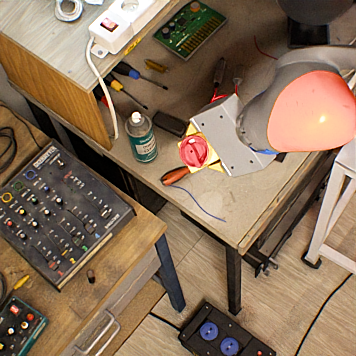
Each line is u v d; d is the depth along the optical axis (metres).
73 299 1.500
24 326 1.434
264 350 2.072
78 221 1.526
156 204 2.378
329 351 2.185
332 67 1.040
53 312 1.490
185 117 1.673
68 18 1.434
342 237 2.347
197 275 2.330
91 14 1.453
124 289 1.599
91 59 1.403
